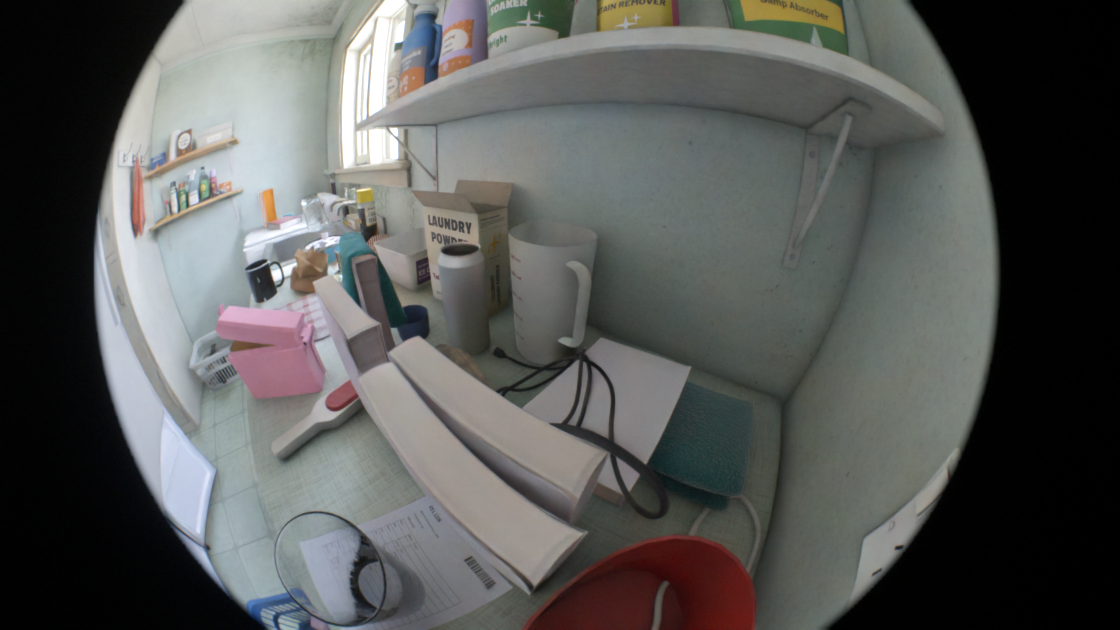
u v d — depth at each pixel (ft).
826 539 0.178
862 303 0.552
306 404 0.864
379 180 2.989
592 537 0.572
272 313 0.830
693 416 0.830
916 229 0.250
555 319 1.196
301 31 3.024
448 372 0.437
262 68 2.738
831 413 0.532
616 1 0.612
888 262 0.408
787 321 0.939
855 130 0.402
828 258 0.754
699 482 0.605
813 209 0.643
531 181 1.620
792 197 0.806
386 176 2.815
